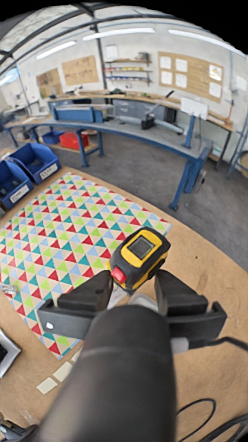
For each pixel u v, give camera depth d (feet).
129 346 0.182
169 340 0.217
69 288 1.293
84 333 0.342
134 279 0.501
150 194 5.669
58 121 5.401
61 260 1.429
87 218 1.626
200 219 4.861
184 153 3.452
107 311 0.291
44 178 2.063
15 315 1.217
